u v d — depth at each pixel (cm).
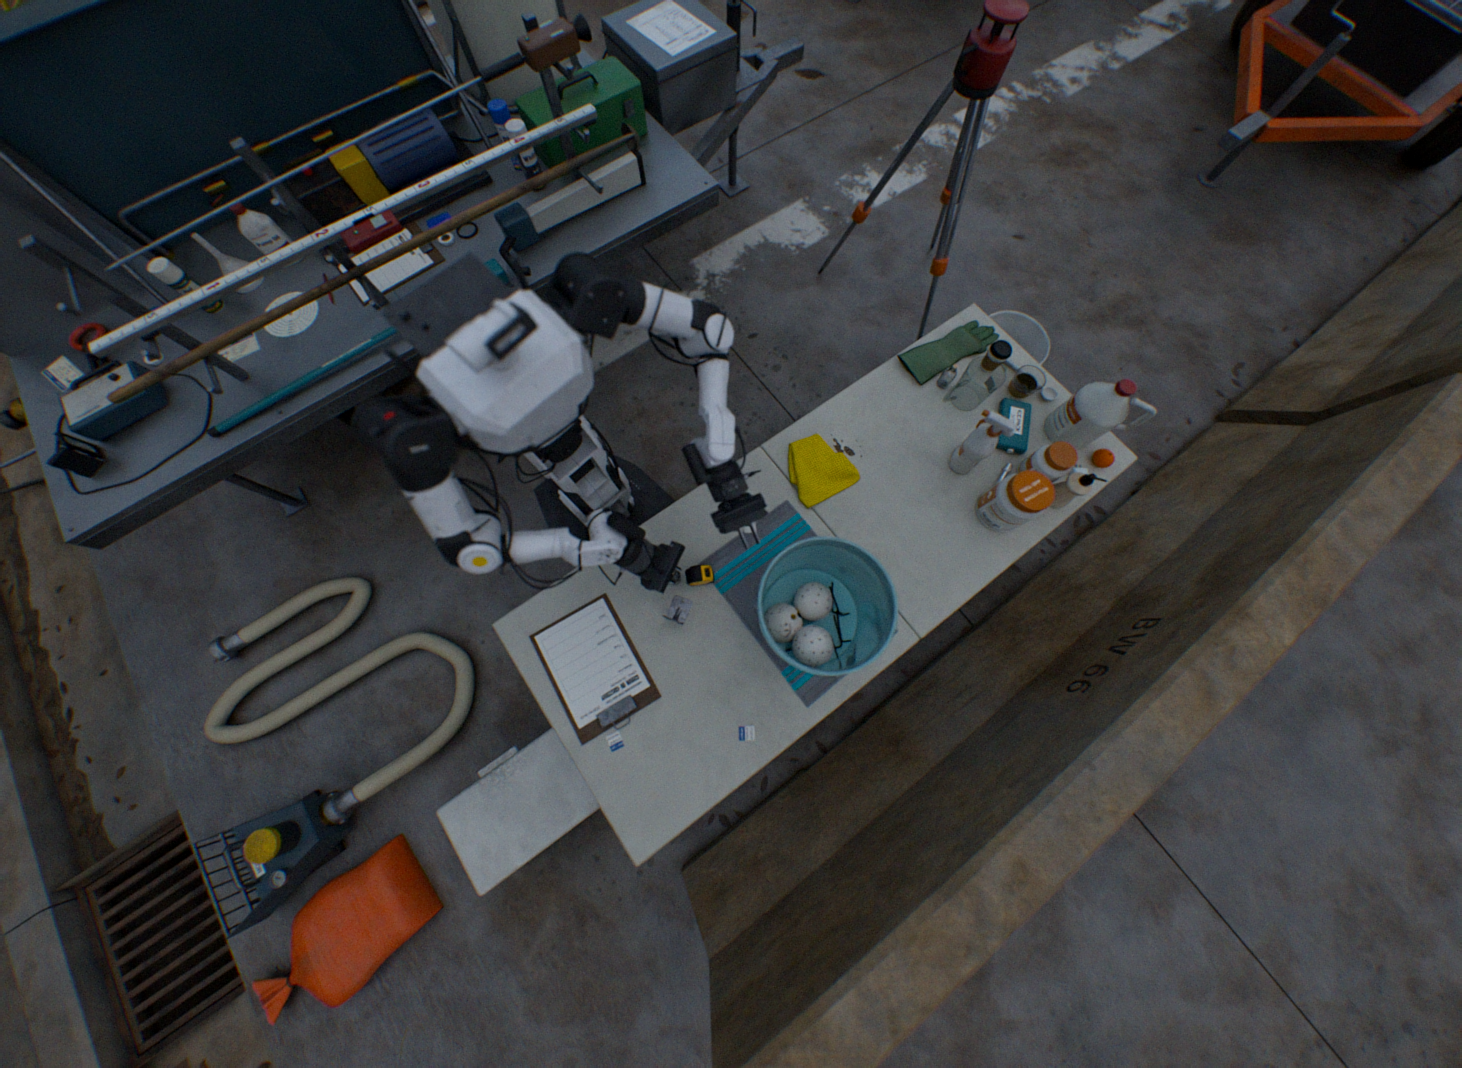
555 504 211.6
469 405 88.8
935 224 280.4
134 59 145.3
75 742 205.3
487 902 181.8
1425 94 254.5
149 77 149.8
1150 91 316.1
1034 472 134.2
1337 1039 166.7
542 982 174.2
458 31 180.5
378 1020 170.5
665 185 193.9
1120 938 177.4
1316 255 274.9
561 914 180.7
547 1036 169.4
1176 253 274.7
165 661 207.9
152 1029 177.8
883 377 165.1
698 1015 171.3
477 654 209.1
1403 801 190.0
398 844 184.7
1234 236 278.8
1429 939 175.4
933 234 278.2
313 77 172.3
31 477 238.1
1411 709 200.7
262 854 159.9
